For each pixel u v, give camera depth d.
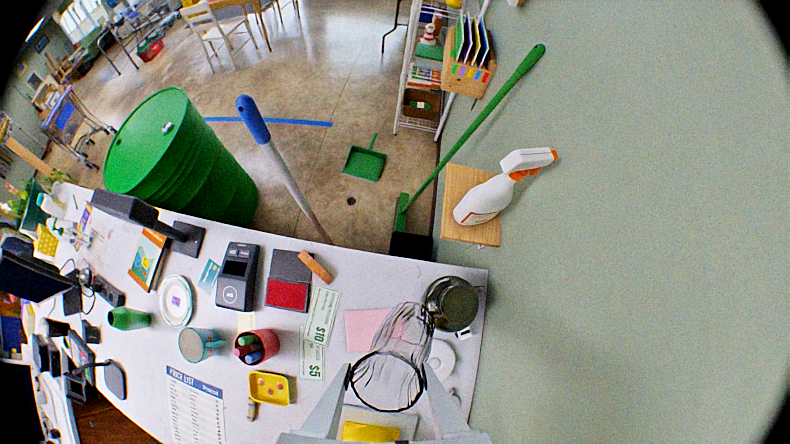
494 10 0.746
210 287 0.521
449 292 0.444
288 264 0.566
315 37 2.151
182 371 0.434
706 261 0.106
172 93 0.750
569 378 0.252
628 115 0.213
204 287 0.518
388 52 2.137
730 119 0.071
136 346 0.417
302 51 2.055
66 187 0.486
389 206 1.632
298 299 0.537
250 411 0.423
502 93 0.566
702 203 0.115
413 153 1.776
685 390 0.087
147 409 0.355
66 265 0.399
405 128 1.839
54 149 1.301
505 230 0.567
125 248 0.499
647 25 0.141
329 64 2.009
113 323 0.309
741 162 0.067
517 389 0.361
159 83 1.826
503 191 0.431
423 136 1.834
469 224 0.573
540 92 0.445
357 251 0.599
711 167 0.102
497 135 0.688
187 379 0.429
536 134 0.463
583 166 0.312
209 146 0.940
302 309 0.531
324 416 0.137
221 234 0.568
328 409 0.145
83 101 1.665
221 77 1.880
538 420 0.274
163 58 1.987
